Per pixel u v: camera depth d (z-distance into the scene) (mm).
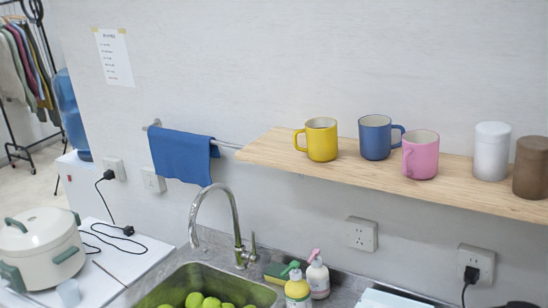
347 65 1324
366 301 1488
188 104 1712
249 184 1708
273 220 1715
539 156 1005
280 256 1748
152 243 1972
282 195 1644
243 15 1440
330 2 1279
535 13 1041
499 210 1039
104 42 1819
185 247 1926
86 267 1879
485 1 1083
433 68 1203
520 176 1044
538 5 1032
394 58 1246
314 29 1335
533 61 1080
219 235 1886
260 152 1385
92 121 2062
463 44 1144
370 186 1190
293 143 1308
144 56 1735
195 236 1540
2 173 4784
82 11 1817
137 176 2045
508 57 1103
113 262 1889
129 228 2026
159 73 1728
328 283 1592
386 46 1245
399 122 1309
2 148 4886
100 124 2040
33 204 4179
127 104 1892
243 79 1536
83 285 1788
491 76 1139
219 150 1720
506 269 1313
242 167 1693
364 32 1261
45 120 4955
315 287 1578
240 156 1386
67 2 1843
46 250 1698
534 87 1099
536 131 1134
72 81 2025
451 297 1443
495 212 1046
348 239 1520
